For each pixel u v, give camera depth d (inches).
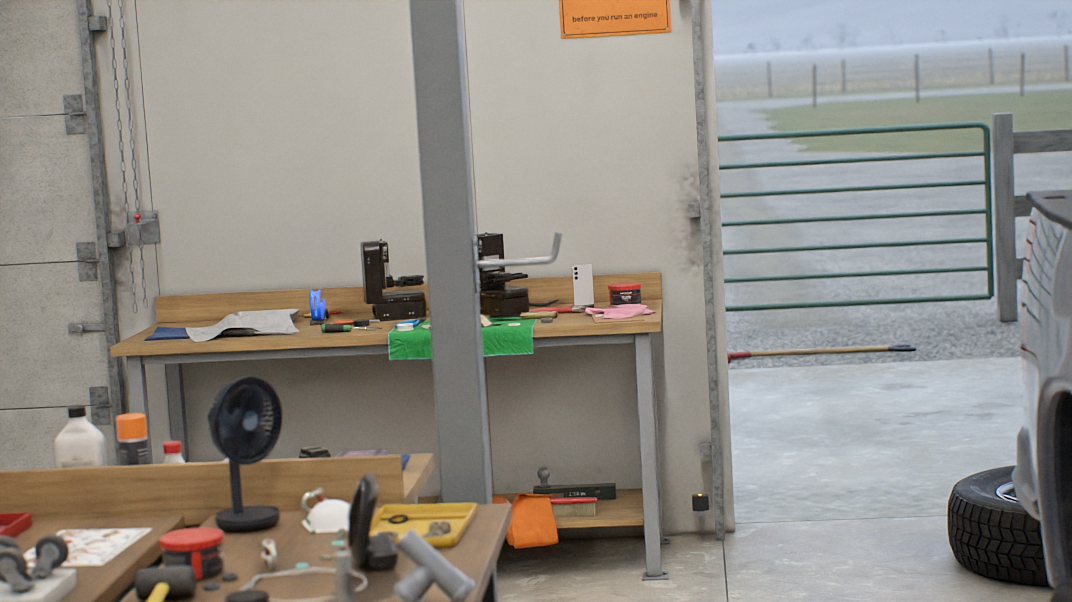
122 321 279.90
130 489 162.00
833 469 314.72
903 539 267.72
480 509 155.55
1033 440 161.29
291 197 275.44
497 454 277.97
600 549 271.92
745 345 453.51
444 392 159.50
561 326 250.22
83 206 275.85
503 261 159.37
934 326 466.23
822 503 291.67
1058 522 152.00
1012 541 240.63
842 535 271.86
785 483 306.58
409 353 251.84
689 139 269.73
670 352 273.94
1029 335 161.42
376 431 278.98
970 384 385.00
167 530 154.64
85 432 163.67
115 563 144.81
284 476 160.76
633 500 267.12
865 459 320.91
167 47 274.03
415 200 274.04
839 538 270.30
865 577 249.71
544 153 271.65
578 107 270.40
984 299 468.06
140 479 161.81
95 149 272.87
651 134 270.07
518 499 260.31
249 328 257.89
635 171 270.94
